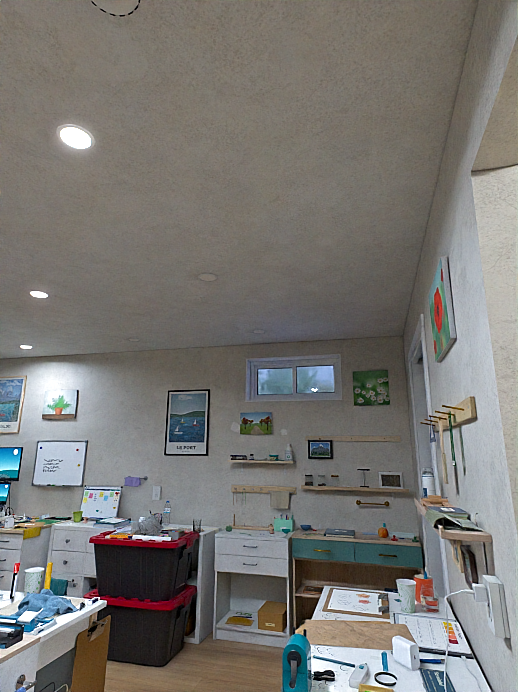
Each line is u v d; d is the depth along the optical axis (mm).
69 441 4473
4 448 4399
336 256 2334
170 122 1411
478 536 1173
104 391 4521
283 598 3576
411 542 3159
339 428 3796
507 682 1124
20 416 4710
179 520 3985
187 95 1306
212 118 1391
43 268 2536
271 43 1141
